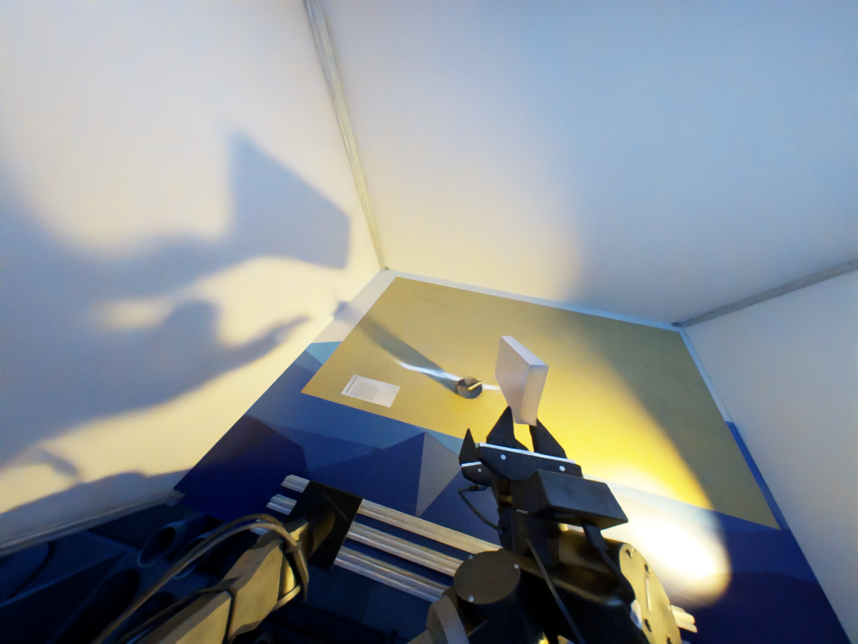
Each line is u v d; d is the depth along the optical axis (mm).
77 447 285
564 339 730
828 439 429
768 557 404
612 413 570
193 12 243
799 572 393
